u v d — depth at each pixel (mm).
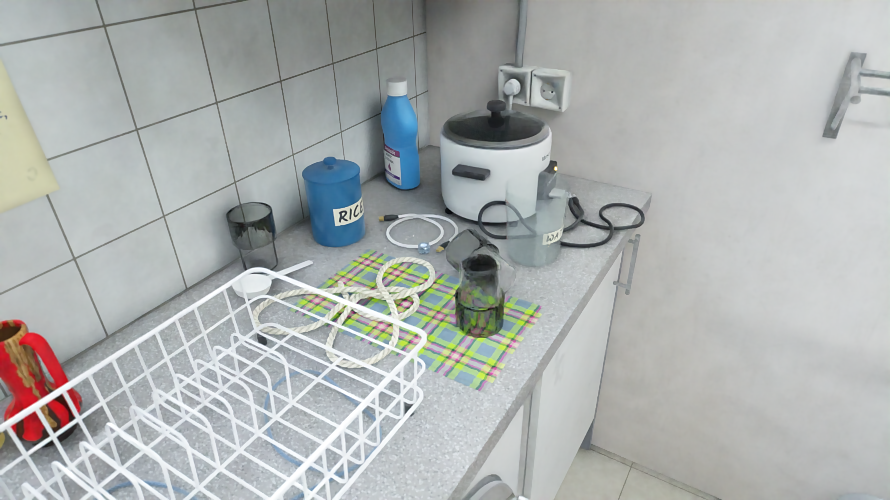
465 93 1485
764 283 1307
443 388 818
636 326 1542
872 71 909
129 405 798
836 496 1464
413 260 1091
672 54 1186
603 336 1507
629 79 1254
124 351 711
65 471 592
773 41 1085
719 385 1493
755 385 1438
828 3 1016
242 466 711
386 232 1186
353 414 618
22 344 671
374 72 1324
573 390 1350
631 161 1338
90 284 874
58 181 796
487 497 968
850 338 1264
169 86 900
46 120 763
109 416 714
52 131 773
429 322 942
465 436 746
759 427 1488
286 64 1092
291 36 1085
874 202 1120
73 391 729
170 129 921
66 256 832
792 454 1474
